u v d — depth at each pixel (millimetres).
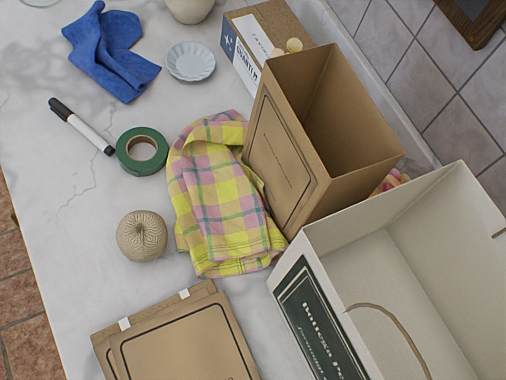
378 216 600
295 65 563
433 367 628
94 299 602
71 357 568
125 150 684
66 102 727
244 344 583
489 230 518
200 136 680
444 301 640
